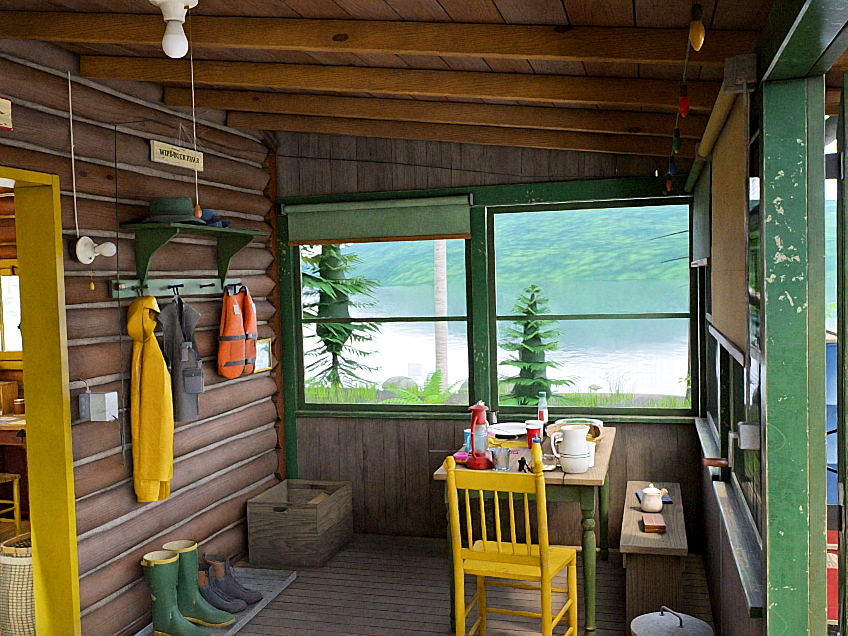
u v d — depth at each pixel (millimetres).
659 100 2913
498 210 5005
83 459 3585
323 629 3867
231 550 4748
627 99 2941
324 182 5279
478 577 3655
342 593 4308
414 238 5079
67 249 3448
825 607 1916
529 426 4232
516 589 4296
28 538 3896
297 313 5392
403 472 5219
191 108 4422
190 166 4331
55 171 3389
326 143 5261
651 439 4804
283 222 5347
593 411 4917
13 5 2798
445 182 5069
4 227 5812
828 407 3943
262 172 5208
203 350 4501
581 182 4832
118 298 3702
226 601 4083
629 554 3680
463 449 4223
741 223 2159
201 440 4450
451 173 5059
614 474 4871
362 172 5208
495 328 5048
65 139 3459
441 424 5136
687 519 4774
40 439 3440
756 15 2115
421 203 5026
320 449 5362
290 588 4404
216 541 4637
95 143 3635
